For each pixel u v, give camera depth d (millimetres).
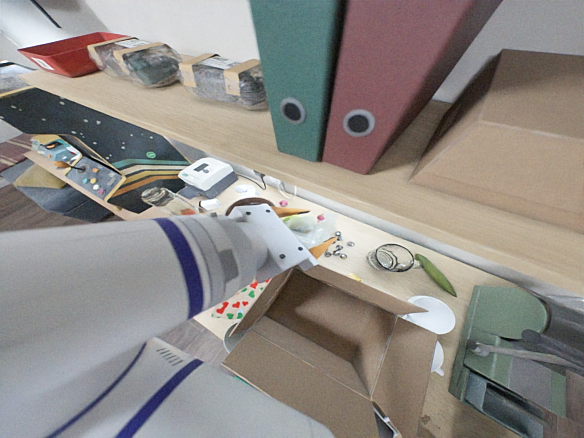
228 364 275
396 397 276
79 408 84
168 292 88
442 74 128
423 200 143
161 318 88
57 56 279
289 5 76
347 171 163
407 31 70
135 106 243
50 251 71
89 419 89
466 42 120
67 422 82
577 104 96
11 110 366
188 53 359
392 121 104
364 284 330
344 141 134
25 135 1699
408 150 178
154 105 244
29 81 313
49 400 70
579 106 95
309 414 246
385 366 323
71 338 65
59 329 63
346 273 545
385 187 151
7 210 1732
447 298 500
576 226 120
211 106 238
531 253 117
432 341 286
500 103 98
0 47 872
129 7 329
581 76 115
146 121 221
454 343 443
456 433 362
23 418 66
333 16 73
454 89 216
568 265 112
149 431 90
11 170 1462
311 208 683
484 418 373
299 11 76
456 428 366
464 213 135
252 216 186
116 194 616
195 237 109
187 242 104
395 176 158
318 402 267
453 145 108
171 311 91
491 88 108
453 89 217
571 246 119
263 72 109
